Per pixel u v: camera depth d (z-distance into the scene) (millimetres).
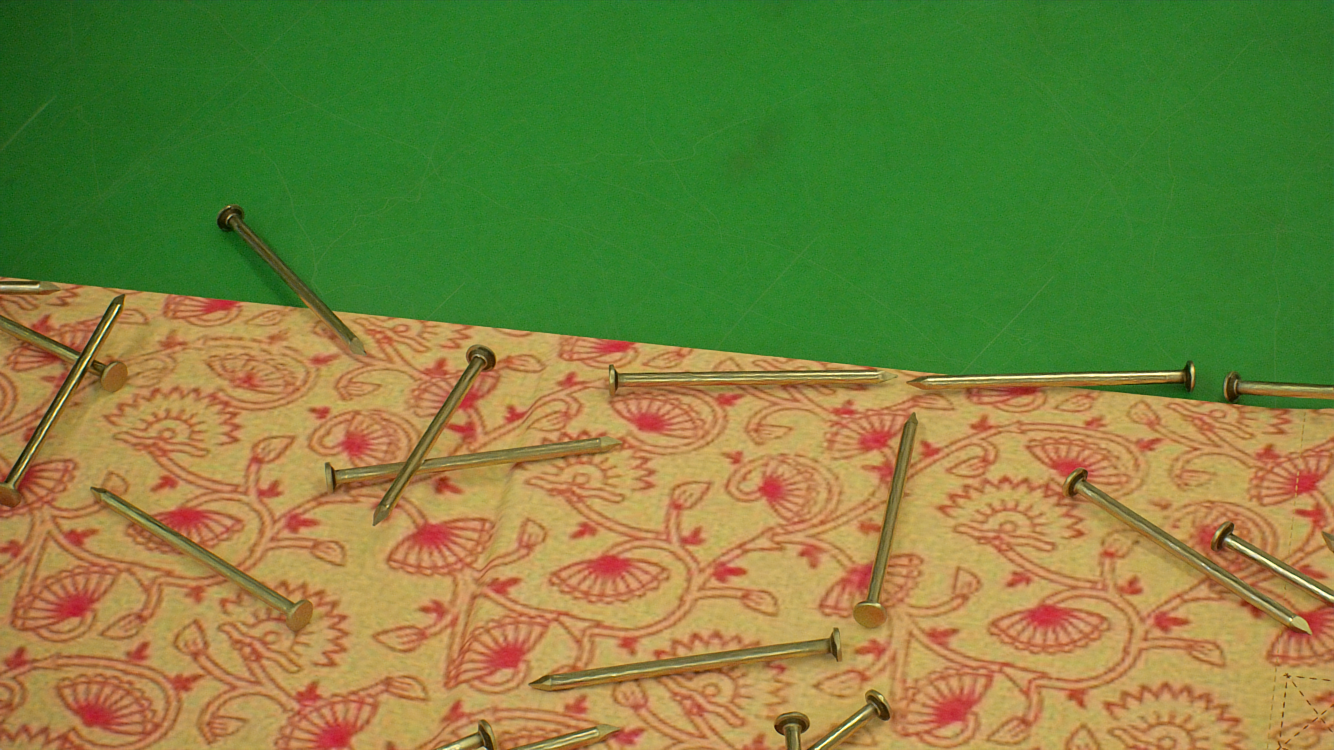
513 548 917
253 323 988
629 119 1052
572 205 1026
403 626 902
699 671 886
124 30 1087
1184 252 1006
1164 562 908
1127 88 1057
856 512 923
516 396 965
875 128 1047
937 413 954
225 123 1055
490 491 938
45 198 1034
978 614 897
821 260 1007
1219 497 926
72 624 902
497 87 1064
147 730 877
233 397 960
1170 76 1060
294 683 886
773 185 1030
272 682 887
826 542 915
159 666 891
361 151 1045
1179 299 992
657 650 891
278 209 1028
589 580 908
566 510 926
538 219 1022
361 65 1073
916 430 941
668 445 943
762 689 881
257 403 958
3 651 896
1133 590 901
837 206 1023
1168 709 873
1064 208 1020
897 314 991
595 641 894
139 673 890
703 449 942
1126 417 953
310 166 1041
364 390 962
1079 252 1007
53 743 874
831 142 1043
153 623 901
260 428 950
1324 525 916
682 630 896
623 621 898
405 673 891
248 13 1092
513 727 875
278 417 954
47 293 985
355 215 1025
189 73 1072
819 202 1025
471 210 1026
